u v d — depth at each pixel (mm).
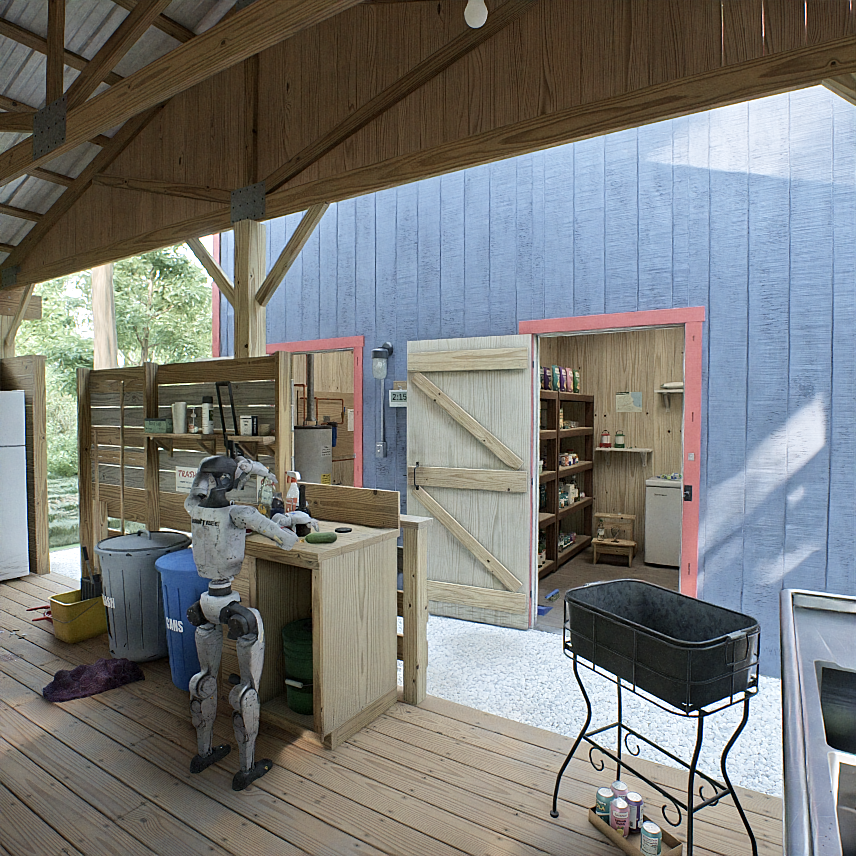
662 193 3360
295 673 2545
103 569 3267
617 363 6153
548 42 2458
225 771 2289
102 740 2487
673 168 3328
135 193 4171
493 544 3916
